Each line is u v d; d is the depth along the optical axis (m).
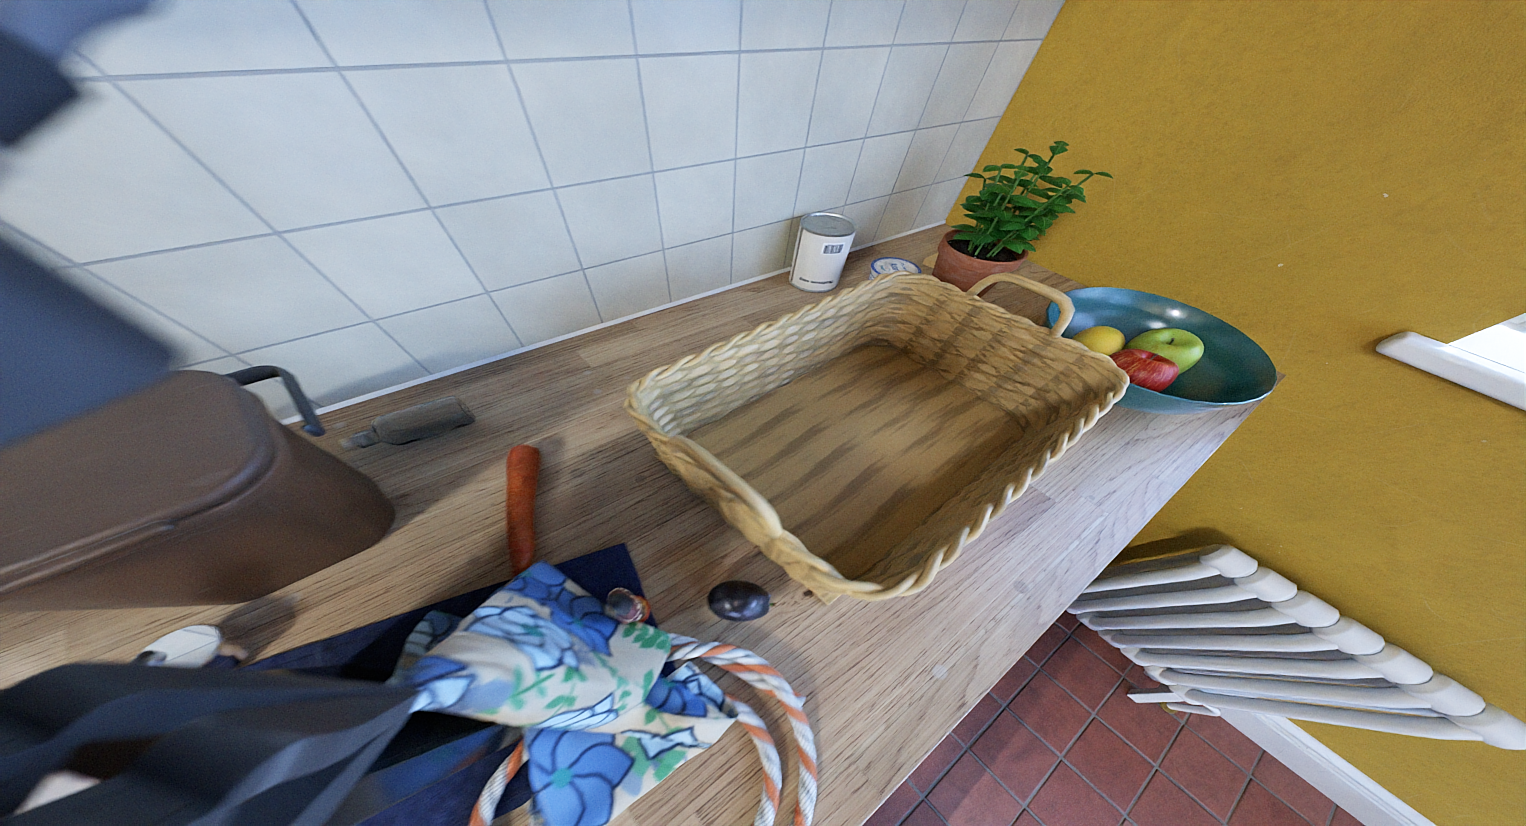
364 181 0.308
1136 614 0.980
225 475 0.224
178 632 0.285
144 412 0.244
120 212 0.258
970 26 0.490
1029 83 0.613
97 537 0.201
